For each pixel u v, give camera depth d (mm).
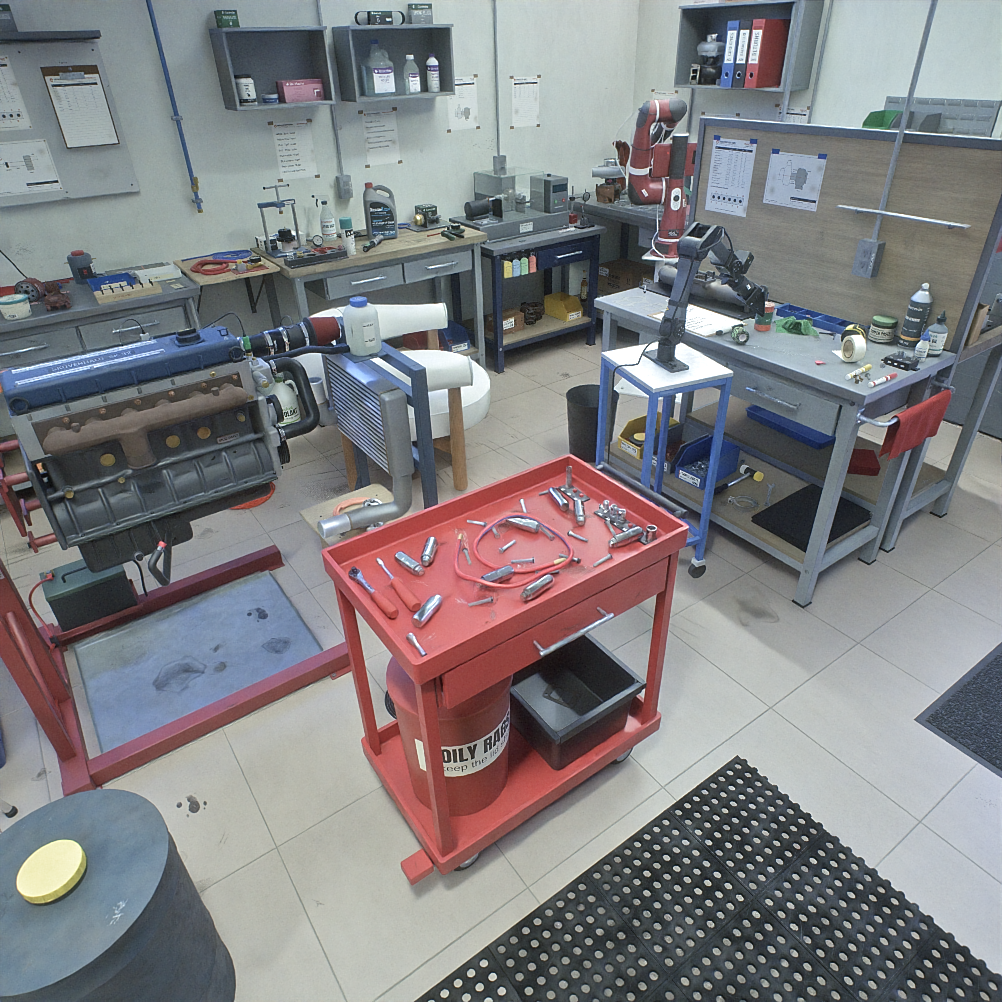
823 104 3941
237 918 1779
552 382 4498
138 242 3629
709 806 1995
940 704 2278
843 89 3829
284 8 3552
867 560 2882
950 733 2181
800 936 1697
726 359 2590
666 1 4528
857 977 1620
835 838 1906
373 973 1666
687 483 3070
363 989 1638
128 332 3260
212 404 1993
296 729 2267
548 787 1855
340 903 1804
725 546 3014
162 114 3451
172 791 2089
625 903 1773
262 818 2009
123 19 3211
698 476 3002
